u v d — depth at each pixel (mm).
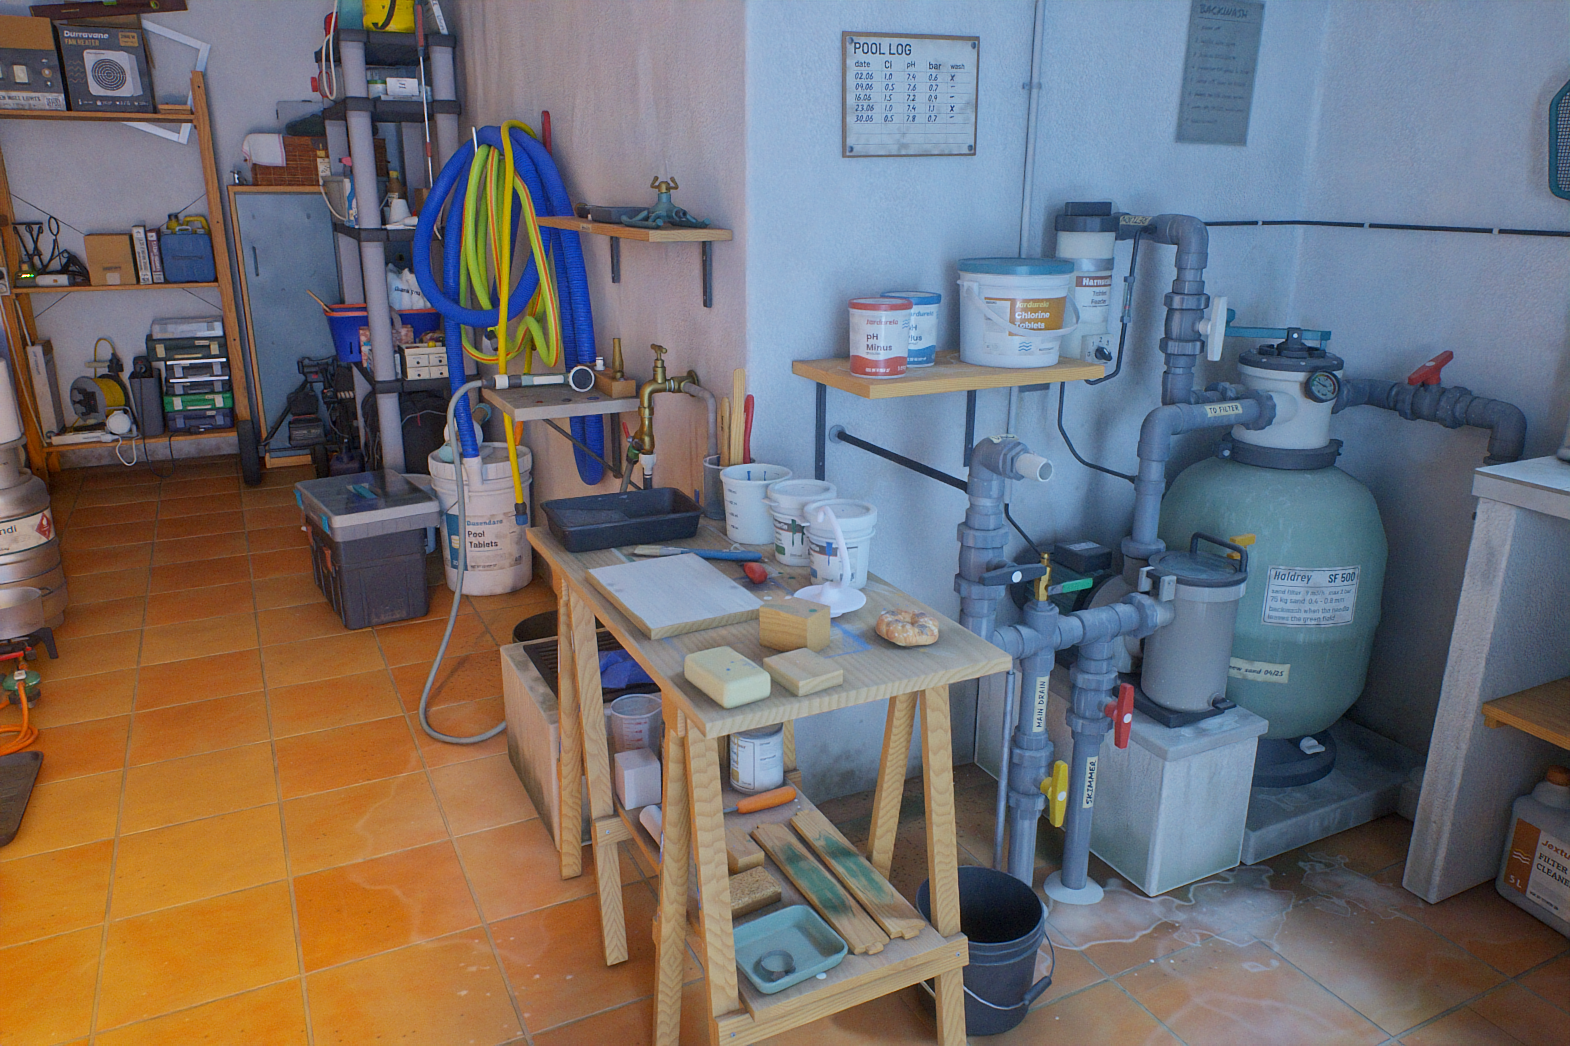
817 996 1529
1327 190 2664
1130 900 2206
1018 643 1954
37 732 2815
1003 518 2570
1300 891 2238
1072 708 2117
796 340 2205
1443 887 2193
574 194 3045
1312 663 2338
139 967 2001
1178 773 2142
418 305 4693
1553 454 2281
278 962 2016
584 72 2840
